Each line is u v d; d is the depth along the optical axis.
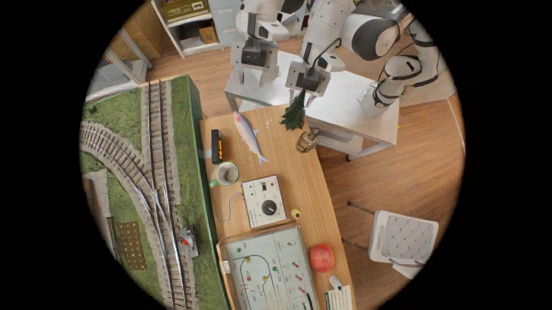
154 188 0.559
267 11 0.347
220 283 0.503
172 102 0.648
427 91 1.335
